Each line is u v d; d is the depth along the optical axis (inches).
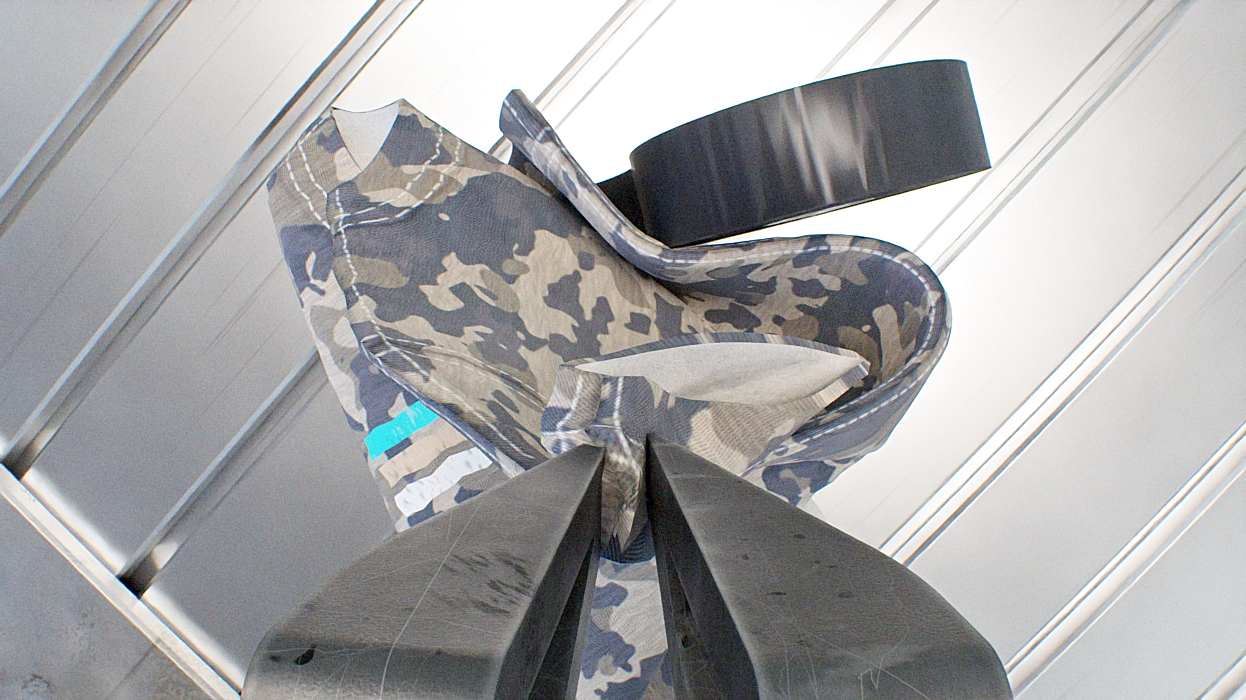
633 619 10.04
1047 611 11.12
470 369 6.84
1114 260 10.68
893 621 3.05
